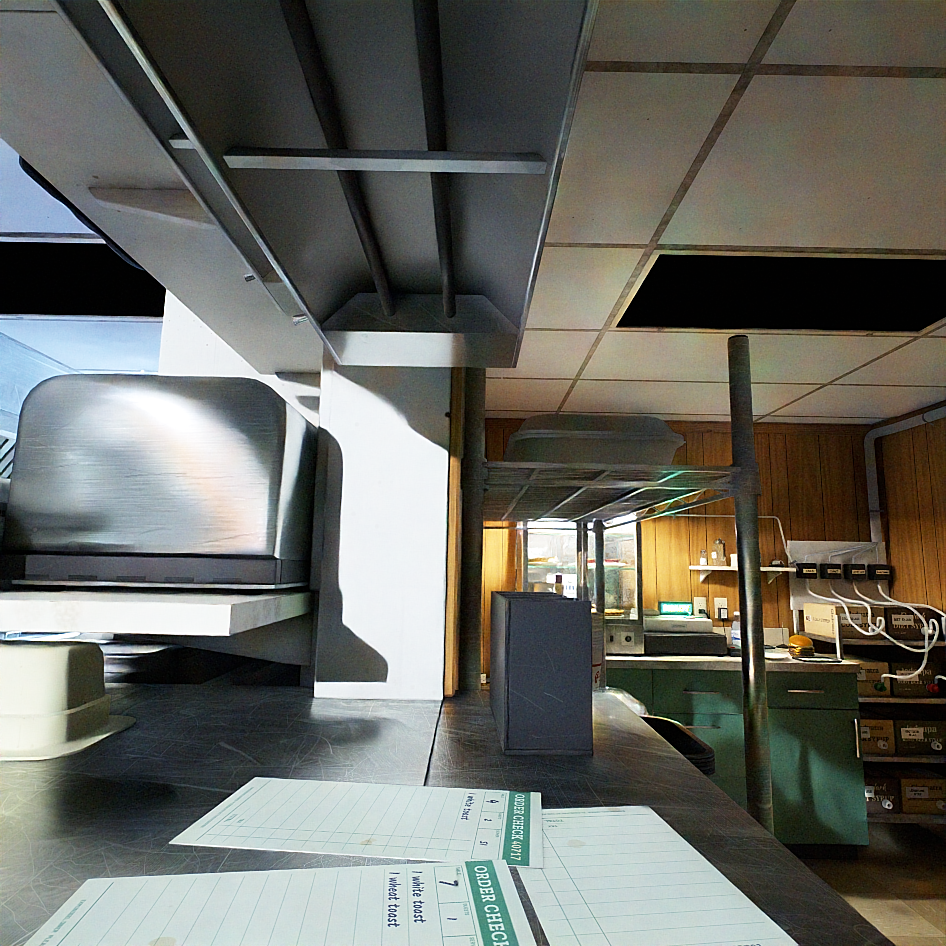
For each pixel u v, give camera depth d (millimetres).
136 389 522
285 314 622
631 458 780
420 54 213
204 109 235
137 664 665
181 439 516
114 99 553
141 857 260
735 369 735
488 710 537
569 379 2902
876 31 1009
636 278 1881
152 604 400
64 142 611
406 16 217
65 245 1760
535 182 276
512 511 1350
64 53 503
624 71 1100
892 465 3492
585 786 355
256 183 284
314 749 415
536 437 773
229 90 236
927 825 3159
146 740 428
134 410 519
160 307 2179
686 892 239
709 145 1286
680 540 3567
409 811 312
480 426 722
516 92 239
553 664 420
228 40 221
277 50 232
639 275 1857
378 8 214
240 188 279
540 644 421
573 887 241
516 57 224
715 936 211
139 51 199
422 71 220
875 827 3178
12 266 1894
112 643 741
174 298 1551
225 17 213
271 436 516
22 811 304
